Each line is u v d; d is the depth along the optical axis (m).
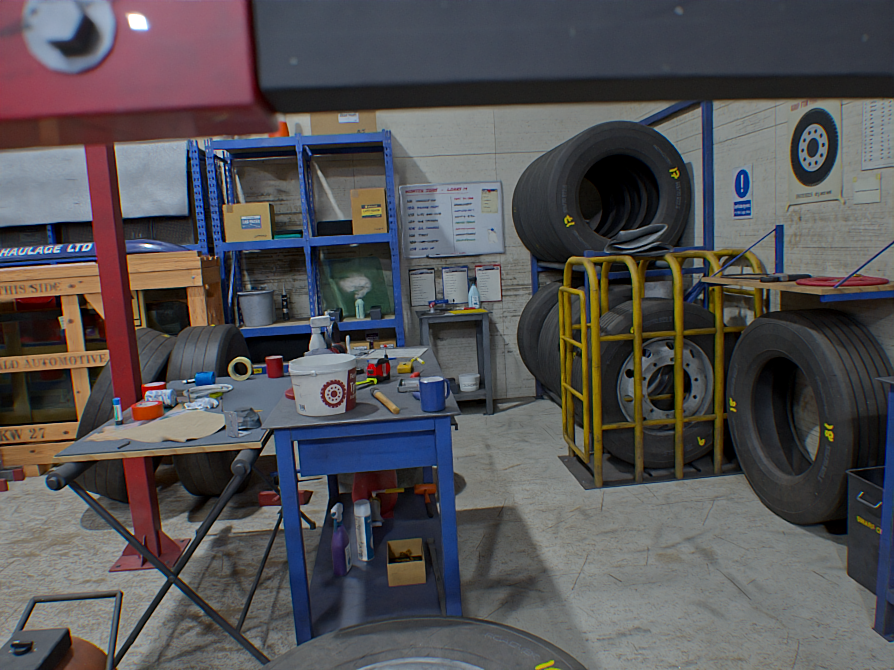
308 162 5.494
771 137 3.499
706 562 2.775
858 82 0.304
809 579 2.574
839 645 2.143
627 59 0.281
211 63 0.257
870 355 2.710
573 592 2.610
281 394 2.746
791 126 3.308
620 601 2.521
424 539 2.810
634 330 3.595
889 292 2.530
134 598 2.729
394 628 1.874
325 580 2.498
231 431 2.204
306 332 5.039
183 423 2.338
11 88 0.251
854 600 2.400
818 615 2.325
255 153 5.344
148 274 4.287
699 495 3.495
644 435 3.849
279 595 2.710
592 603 2.521
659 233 3.726
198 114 0.269
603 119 5.681
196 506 3.741
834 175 3.015
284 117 5.114
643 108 5.185
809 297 3.285
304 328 5.033
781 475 3.134
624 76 0.282
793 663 2.074
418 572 2.433
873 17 0.289
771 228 3.571
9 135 0.280
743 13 0.283
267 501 3.687
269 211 4.943
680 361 3.632
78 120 0.262
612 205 5.403
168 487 4.079
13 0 0.246
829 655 2.097
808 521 2.917
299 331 5.032
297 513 2.021
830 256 3.097
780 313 3.038
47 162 4.655
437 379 2.067
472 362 5.868
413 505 3.189
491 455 4.374
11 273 4.193
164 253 4.295
